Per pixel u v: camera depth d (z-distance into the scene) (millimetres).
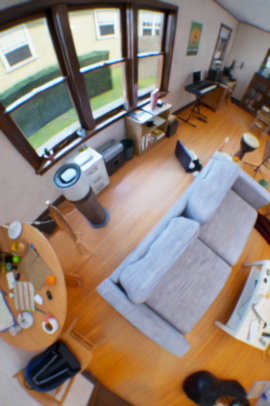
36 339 658
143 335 1240
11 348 645
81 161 1424
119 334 1247
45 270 883
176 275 1151
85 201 1157
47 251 949
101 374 1001
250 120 2947
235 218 1351
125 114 1731
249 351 992
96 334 1239
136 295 798
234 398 614
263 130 2415
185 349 732
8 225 1030
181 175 2092
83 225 1791
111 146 1779
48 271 881
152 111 1765
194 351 1112
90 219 1533
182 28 1078
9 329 658
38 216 1715
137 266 928
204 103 2946
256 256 1548
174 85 2002
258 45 1593
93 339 1210
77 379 818
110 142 1811
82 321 1301
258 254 1556
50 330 683
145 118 1679
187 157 1853
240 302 1149
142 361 1092
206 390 685
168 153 2280
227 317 1258
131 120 1725
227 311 1291
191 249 1239
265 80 2067
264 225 1634
